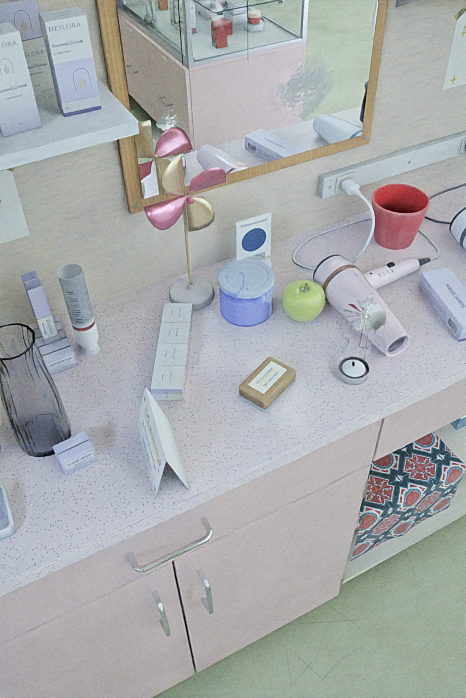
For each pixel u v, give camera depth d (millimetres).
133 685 1280
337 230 1295
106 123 747
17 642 935
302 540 1200
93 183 993
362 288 1060
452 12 1107
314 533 1206
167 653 1252
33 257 1028
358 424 967
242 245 1153
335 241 1269
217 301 1151
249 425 954
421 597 1612
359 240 1270
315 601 1485
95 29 843
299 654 1522
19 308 1079
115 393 1004
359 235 1281
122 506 863
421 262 1189
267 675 1490
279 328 1098
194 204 1008
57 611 930
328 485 1097
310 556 1275
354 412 967
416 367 1028
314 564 1317
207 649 1347
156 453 852
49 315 1003
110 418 969
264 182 1157
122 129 749
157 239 1125
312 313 1071
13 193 939
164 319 1079
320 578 1393
